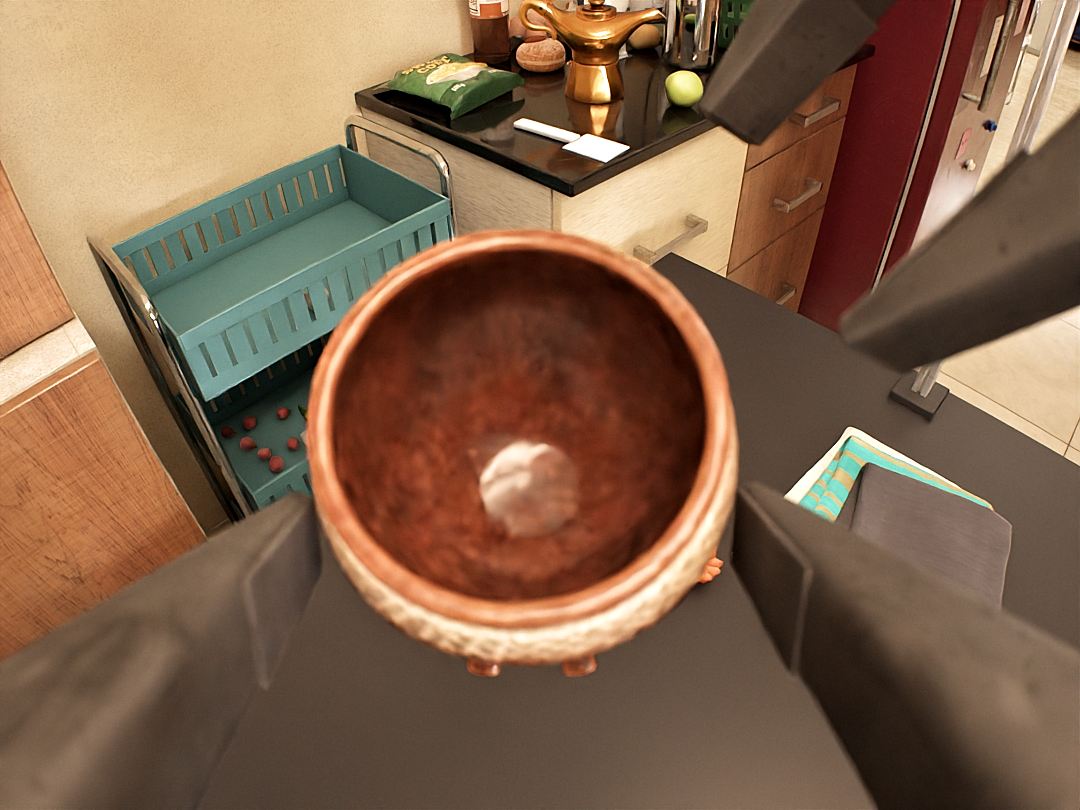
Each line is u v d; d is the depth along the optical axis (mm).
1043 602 617
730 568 669
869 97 1505
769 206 1436
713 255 1362
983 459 752
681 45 1145
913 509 667
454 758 549
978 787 56
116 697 68
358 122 1064
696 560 121
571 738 559
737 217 1355
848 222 1729
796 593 103
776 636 111
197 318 978
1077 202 72
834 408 817
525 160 950
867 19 127
